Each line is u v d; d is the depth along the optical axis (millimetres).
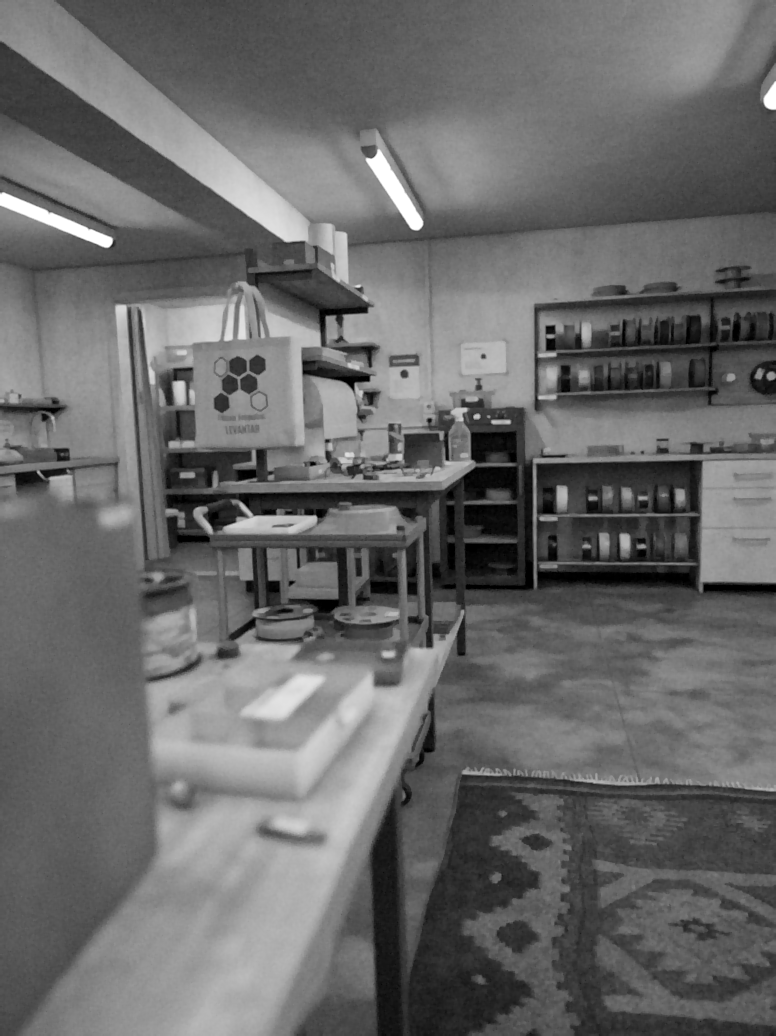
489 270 5006
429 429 5217
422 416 5215
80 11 2218
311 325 3062
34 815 421
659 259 4793
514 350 5038
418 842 1964
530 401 5059
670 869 1804
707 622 3966
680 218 4745
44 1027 417
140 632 547
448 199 4191
